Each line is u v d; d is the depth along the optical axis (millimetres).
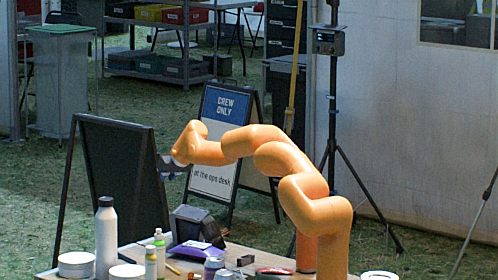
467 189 6997
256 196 8035
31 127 9585
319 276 3531
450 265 6645
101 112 10764
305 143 7708
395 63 7207
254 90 7101
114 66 12563
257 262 4062
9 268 6519
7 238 7054
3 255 6740
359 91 7405
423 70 7087
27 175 8531
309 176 3548
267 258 4106
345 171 7552
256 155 3687
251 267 4010
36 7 13291
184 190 8169
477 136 6908
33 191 8054
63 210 5643
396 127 7262
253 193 8110
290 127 7441
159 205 5504
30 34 9424
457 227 7077
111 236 3838
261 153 3671
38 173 8591
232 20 15885
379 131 7346
